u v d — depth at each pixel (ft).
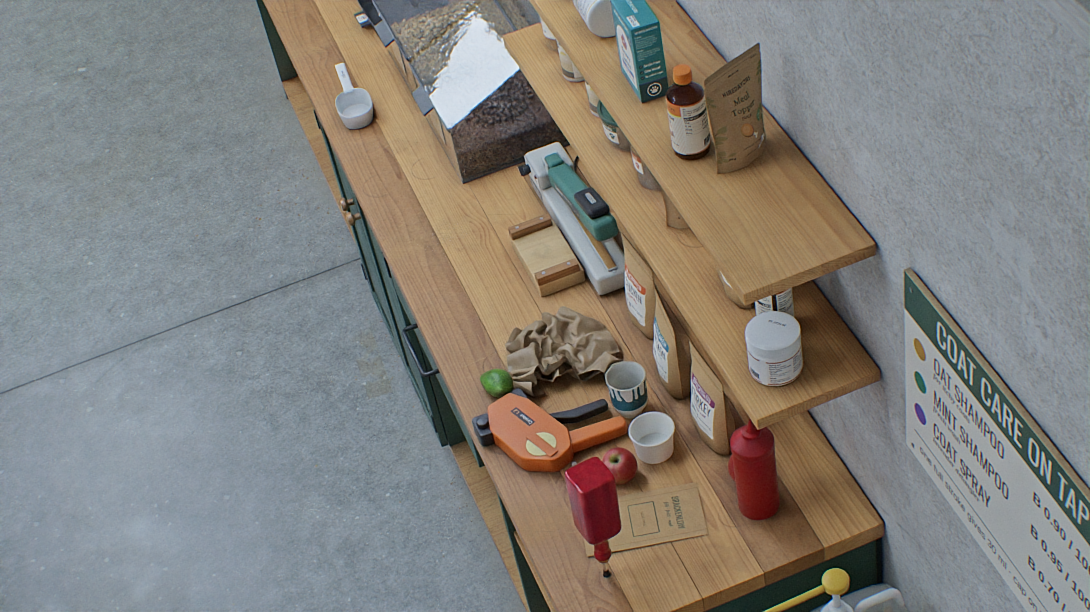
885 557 10.796
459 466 14.892
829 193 9.266
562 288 12.434
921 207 8.207
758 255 9.016
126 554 15.107
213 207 18.355
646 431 11.295
